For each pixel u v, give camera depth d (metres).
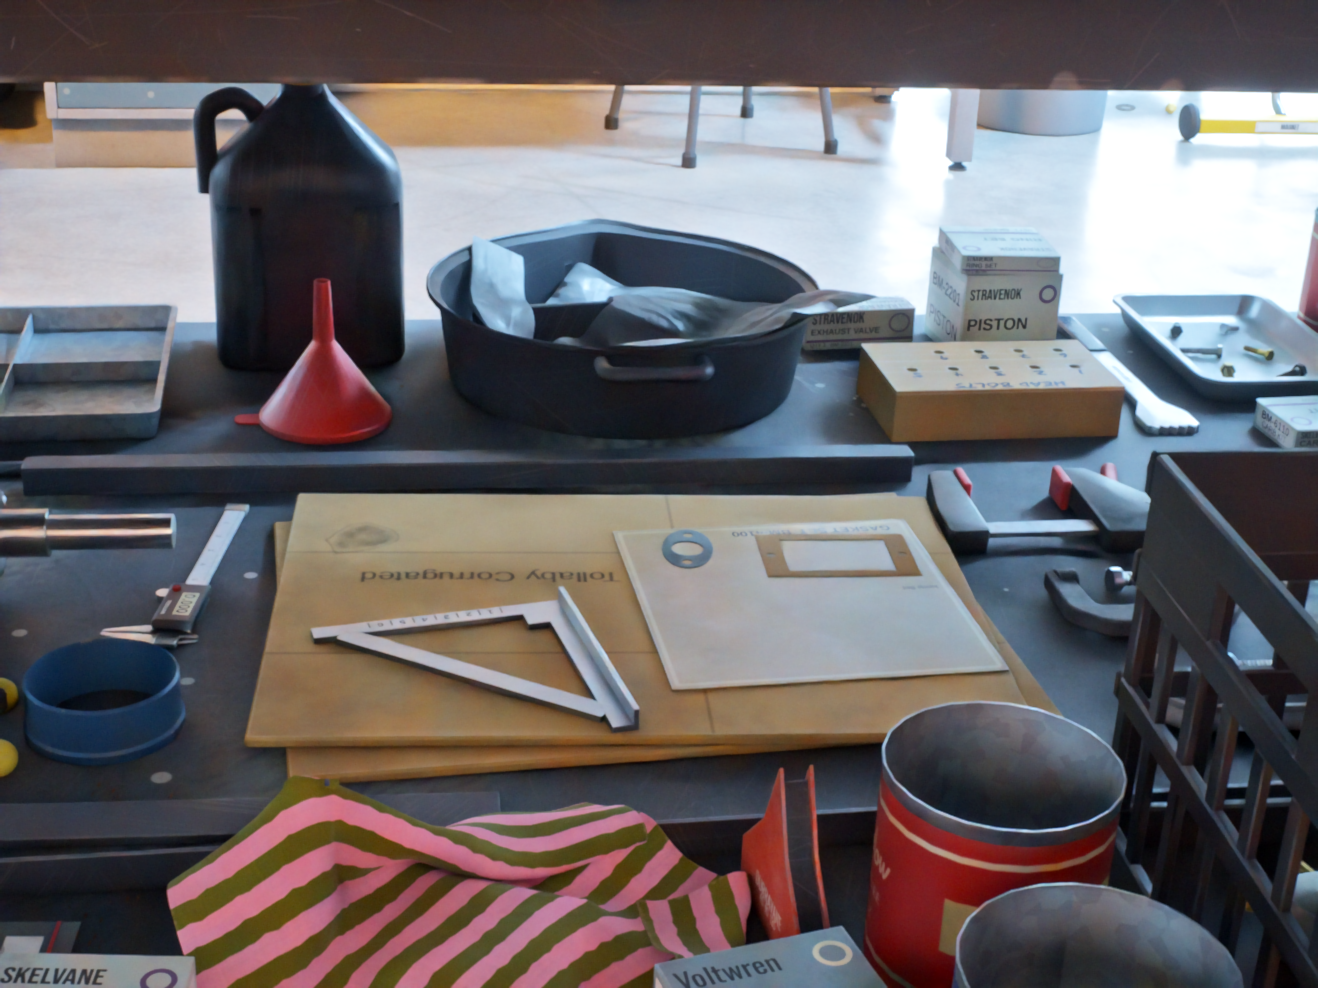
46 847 1.136
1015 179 3.813
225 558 1.493
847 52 0.583
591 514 1.557
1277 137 4.254
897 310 1.988
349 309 1.849
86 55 0.550
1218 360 2.000
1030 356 1.846
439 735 1.240
